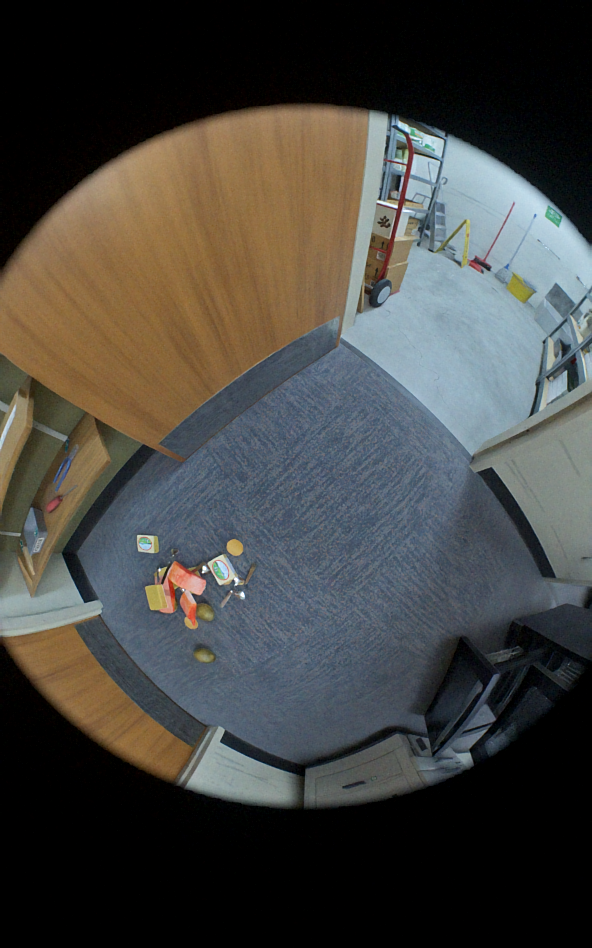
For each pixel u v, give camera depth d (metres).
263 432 0.892
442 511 0.791
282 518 0.801
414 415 0.904
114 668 0.432
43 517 0.361
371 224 0.477
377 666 0.614
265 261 0.395
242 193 0.199
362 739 0.440
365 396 0.930
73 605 0.487
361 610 0.698
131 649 0.601
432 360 0.992
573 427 0.298
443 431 0.881
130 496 0.825
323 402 0.924
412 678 0.575
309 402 0.925
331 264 0.517
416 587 0.712
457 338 1.050
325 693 0.578
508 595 0.650
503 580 0.678
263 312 0.544
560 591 0.578
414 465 0.845
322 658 0.639
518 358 1.039
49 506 0.349
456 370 0.978
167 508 0.812
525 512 0.650
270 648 0.655
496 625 0.608
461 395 0.935
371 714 0.515
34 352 0.155
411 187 0.943
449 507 0.794
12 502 0.282
